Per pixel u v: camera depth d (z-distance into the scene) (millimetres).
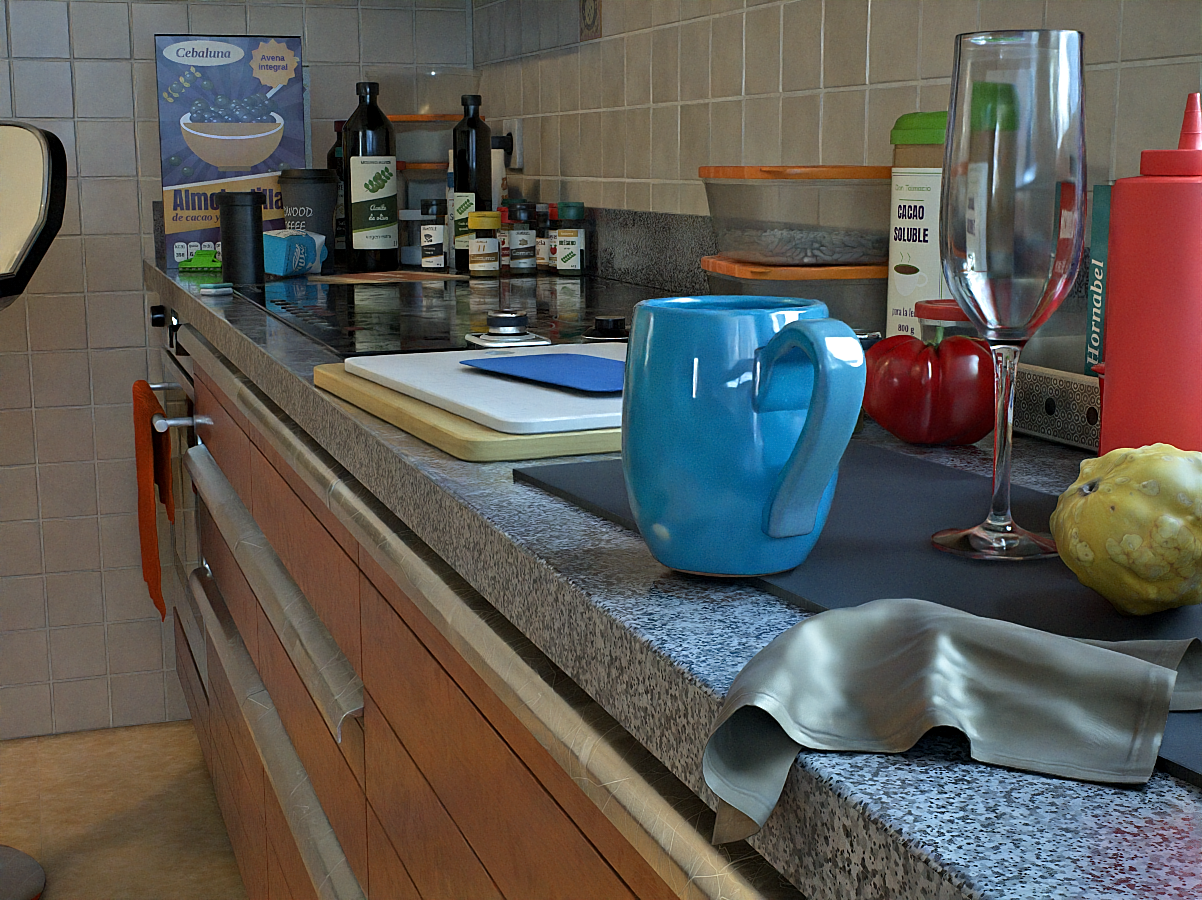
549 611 696
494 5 2872
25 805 2651
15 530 2896
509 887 864
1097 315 959
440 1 2987
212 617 2154
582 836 739
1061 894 384
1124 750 466
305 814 1497
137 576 2980
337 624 1322
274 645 1696
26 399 2865
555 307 1853
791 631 508
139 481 2647
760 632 597
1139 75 1245
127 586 2977
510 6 2781
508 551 751
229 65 2568
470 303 1909
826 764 467
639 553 717
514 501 826
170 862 2434
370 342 1508
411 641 1058
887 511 780
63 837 2525
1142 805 437
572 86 2501
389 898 1184
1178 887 388
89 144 2830
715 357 631
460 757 950
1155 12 1223
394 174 2509
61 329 2865
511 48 2791
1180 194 615
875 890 433
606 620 626
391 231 2513
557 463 929
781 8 1813
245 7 2878
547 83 2617
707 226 1993
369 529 1074
